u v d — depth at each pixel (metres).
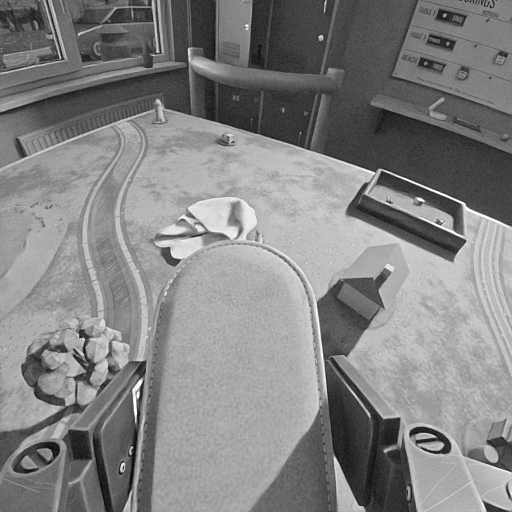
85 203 0.518
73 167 0.614
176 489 0.065
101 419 0.059
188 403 0.076
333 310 0.401
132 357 0.318
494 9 1.134
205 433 0.072
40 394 0.195
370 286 0.345
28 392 0.271
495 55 1.256
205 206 0.519
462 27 1.253
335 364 0.091
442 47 1.357
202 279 0.096
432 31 1.336
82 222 0.478
